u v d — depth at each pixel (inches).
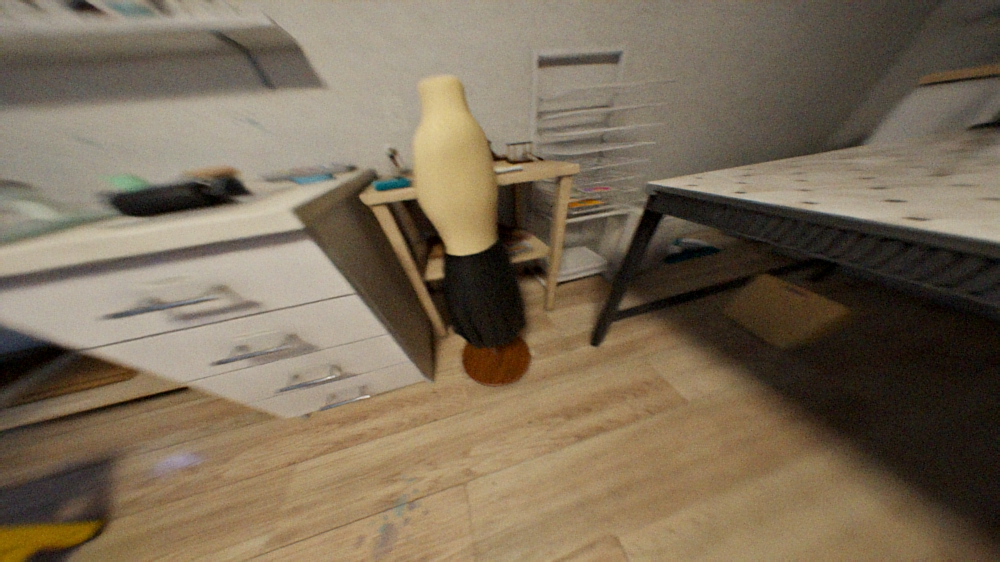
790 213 10.35
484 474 22.53
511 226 43.88
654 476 21.17
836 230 9.06
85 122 23.68
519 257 32.67
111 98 23.09
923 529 17.16
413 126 31.09
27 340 36.94
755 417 24.38
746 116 43.39
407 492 21.94
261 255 13.23
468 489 21.69
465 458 23.81
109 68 21.89
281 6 22.04
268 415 30.00
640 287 45.05
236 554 19.56
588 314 40.08
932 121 30.47
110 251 10.56
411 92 28.69
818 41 37.44
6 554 17.67
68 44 18.83
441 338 38.66
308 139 29.17
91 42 18.92
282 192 17.03
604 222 52.47
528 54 29.13
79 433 30.46
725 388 27.24
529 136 35.78
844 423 23.17
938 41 39.85
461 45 27.02
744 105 41.74
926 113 30.68
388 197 20.71
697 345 32.62
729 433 23.41
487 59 28.45
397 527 19.99
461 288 18.22
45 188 26.11
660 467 21.67
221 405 31.93
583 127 36.98
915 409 23.58
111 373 30.72
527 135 35.61
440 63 27.59
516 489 21.35
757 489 19.80
